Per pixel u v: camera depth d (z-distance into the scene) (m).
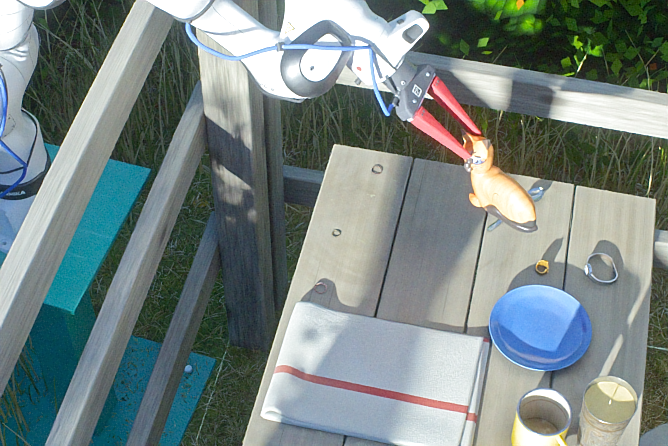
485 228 2.089
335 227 2.086
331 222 2.093
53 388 2.508
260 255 2.509
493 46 3.105
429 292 1.997
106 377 1.891
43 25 3.034
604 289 2.003
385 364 1.897
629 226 2.093
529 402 1.795
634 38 3.094
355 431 1.816
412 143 3.049
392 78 1.765
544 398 1.793
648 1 2.989
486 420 1.839
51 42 3.213
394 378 1.880
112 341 1.893
